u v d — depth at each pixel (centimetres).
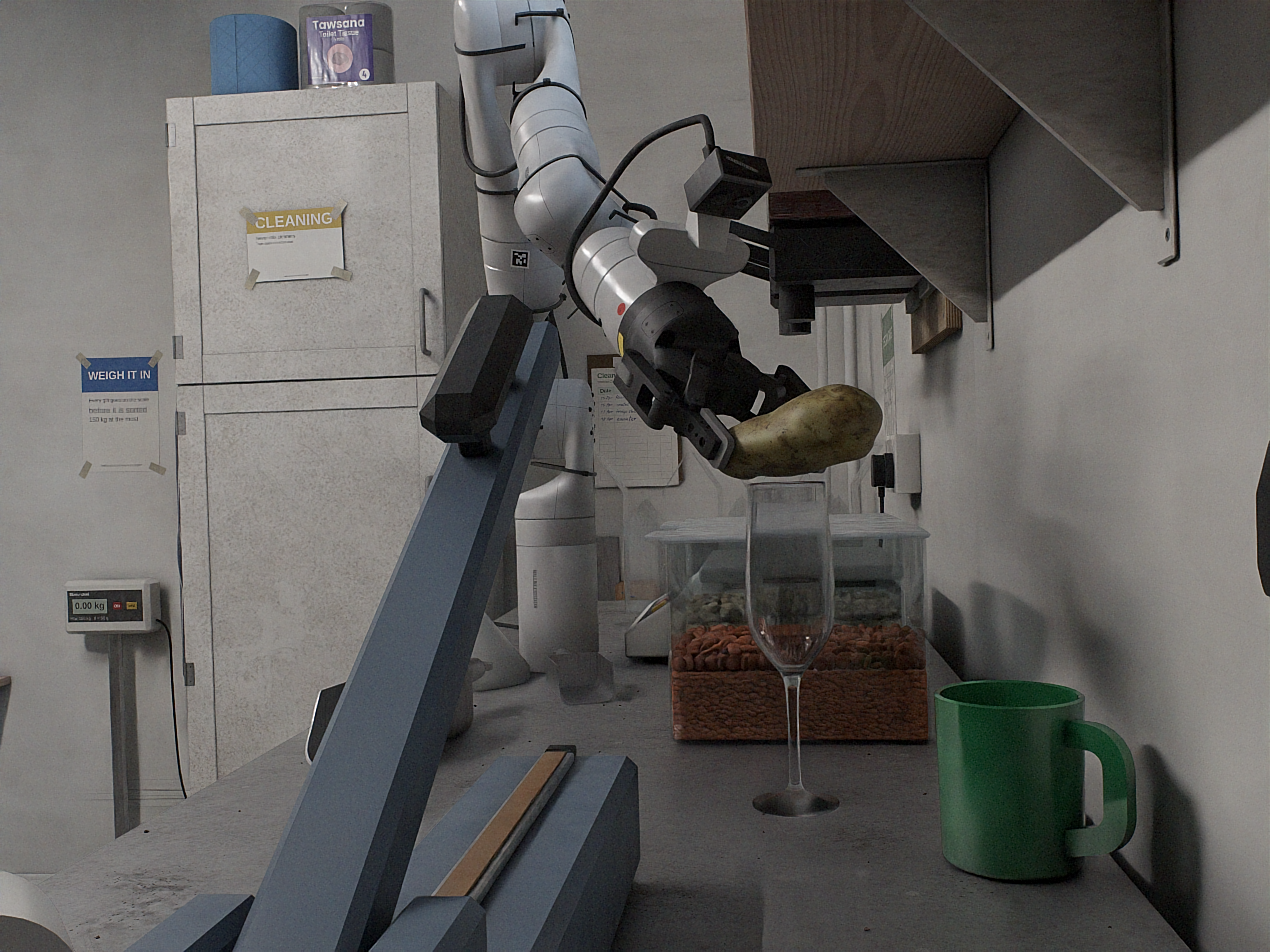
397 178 254.0
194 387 259.0
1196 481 60.2
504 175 120.3
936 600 159.8
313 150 255.9
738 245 84.4
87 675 315.8
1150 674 68.6
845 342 248.6
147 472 313.2
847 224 136.3
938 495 154.9
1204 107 57.6
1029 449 99.1
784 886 65.3
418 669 38.0
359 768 34.5
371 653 38.9
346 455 256.1
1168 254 62.2
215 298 258.7
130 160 312.3
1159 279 65.0
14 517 317.3
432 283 253.1
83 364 314.4
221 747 260.1
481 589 43.2
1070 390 85.0
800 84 89.4
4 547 317.7
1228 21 54.4
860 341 280.3
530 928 42.2
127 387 313.3
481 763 94.5
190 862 72.4
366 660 38.6
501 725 108.2
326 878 31.2
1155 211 64.1
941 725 67.4
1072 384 84.4
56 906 65.6
